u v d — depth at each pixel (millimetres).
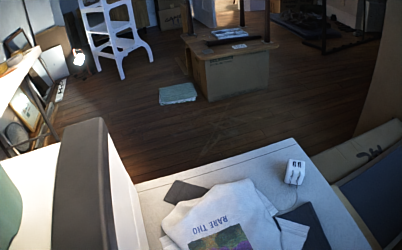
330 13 3242
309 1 3440
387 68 727
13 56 815
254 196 392
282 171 438
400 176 521
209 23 2835
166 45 2582
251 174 442
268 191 409
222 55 1387
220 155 1317
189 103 1700
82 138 276
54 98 2020
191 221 355
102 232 182
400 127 691
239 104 1639
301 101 1608
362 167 572
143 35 2971
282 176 429
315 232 324
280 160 458
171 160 1323
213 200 375
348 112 1476
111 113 1712
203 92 1734
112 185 258
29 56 837
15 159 287
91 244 173
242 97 1697
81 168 239
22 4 1732
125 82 2038
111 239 186
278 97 1663
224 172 452
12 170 271
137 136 1495
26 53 886
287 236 335
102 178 230
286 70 1946
